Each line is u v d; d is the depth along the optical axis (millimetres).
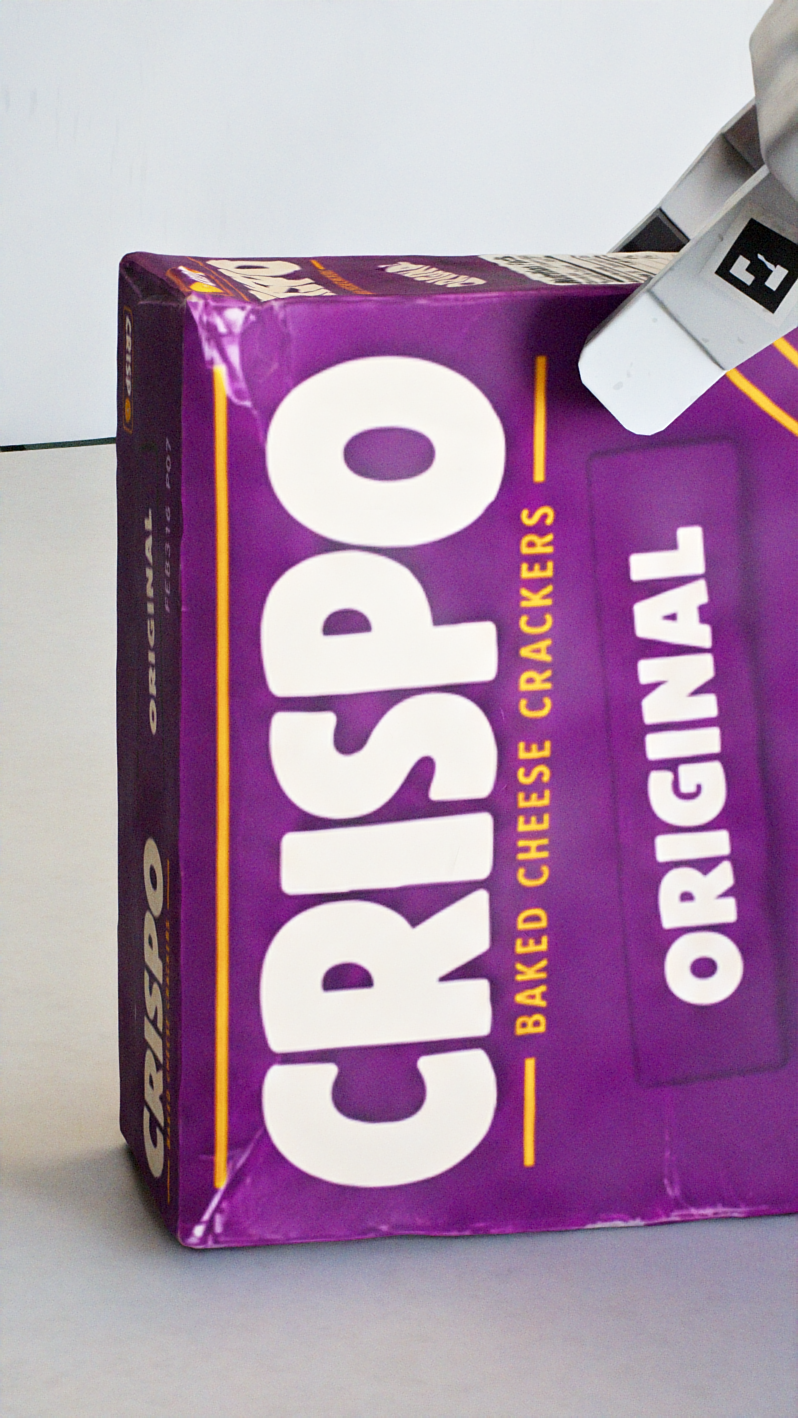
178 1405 529
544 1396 534
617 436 568
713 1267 584
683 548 574
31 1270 578
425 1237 595
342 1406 530
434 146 1432
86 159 1349
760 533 576
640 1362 547
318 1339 553
